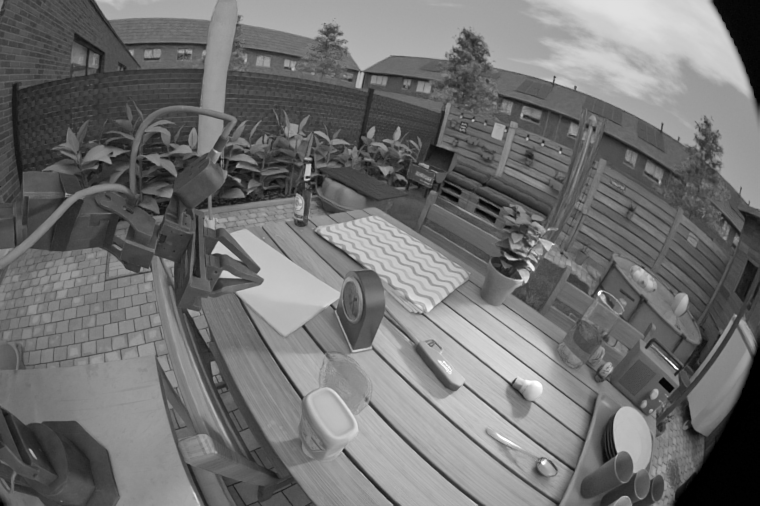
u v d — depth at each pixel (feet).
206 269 0.842
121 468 0.612
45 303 2.979
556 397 1.238
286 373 1.352
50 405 0.639
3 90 2.117
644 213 6.722
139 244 0.697
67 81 3.991
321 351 1.531
